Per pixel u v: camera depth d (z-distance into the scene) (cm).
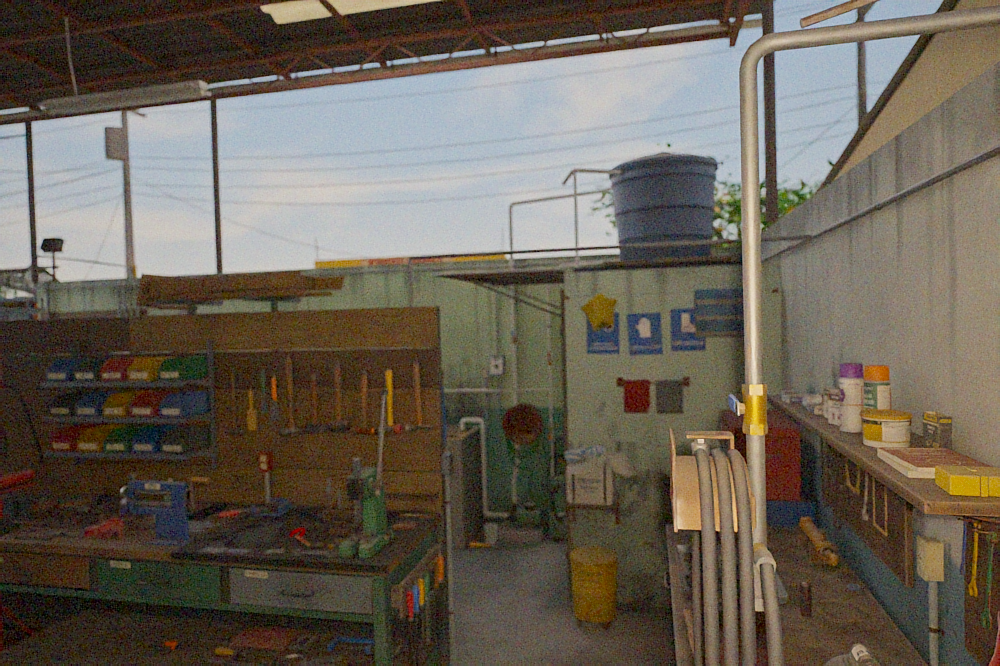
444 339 575.0
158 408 330.8
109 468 359.9
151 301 340.1
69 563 288.3
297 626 338.8
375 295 589.0
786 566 243.4
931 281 173.4
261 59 600.7
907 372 191.0
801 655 180.4
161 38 582.1
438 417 314.7
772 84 361.1
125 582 281.4
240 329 338.5
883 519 207.5
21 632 380.3
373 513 272.9
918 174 180.1
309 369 329.9
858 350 235.4
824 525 287.9
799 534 263.9
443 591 318.2
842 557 261.5
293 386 332.3
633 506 392.9
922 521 182.8
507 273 410.8
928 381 176.7
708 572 71.6
